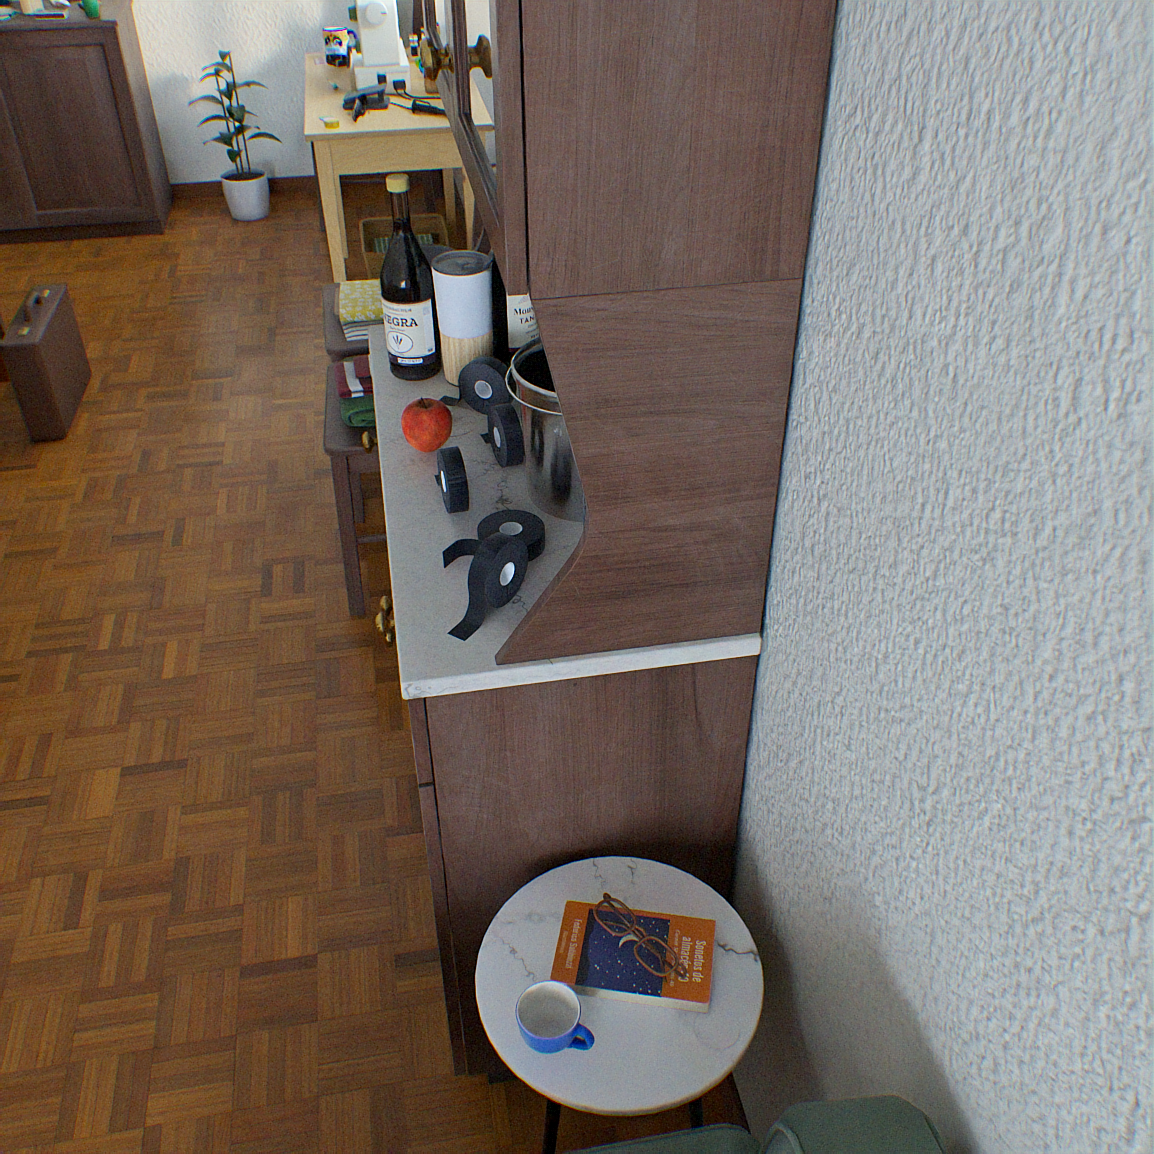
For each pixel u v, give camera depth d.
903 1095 1.058
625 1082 1.203
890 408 0.918
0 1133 1.728
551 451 1.413
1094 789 0.696
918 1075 1.017
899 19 0.829
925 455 0.867
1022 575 0.749
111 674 2.555
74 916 2.040
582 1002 1.277
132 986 1.927
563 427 1.382
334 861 2.135
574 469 1.416
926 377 0.851
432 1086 1.784
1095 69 0.617
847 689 1.081
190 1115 1.749
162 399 3.581
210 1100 1.768
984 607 0.804
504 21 0.868
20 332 3.237
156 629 2.680
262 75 4.827
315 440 3.374
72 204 4.564
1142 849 0.655
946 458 0.835
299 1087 1.784
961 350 0.795
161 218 4.693
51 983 1.932
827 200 0.996
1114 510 0.645
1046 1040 0.787
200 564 2.884
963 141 0.761
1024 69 0.682
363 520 3.025
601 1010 1.269
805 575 1.160
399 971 1.948
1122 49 0.594
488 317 1.710
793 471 1.160
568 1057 1.225
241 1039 1.849
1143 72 0.580
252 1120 1.742
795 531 1.175
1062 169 0.657
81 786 2.288
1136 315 0.607
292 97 4.900
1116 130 0.606
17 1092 1.780
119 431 3.422
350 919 2.032
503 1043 1.239
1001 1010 0.848
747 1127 1.659
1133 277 0.606
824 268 1.020
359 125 3.381
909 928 1.000
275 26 4.727
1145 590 0.626
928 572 0.885
